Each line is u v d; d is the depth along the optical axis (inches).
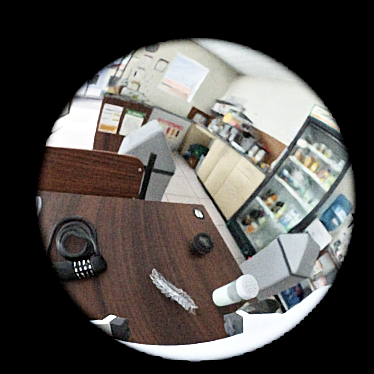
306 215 34.48
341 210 28.44
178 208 14.40
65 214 6.47
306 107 45.73
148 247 9.09
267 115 70.69
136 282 6.61
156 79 76.25
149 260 8.32
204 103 109.65
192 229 13.02
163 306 6.18
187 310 6.59
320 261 37.06
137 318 4.80
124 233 8.80
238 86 91.46
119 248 7.70
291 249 28.08
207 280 9.24
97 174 10.93
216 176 76.90
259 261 37.52
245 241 54.97
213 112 116.99
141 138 23.00
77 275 4.14
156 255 8.93
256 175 55.06
